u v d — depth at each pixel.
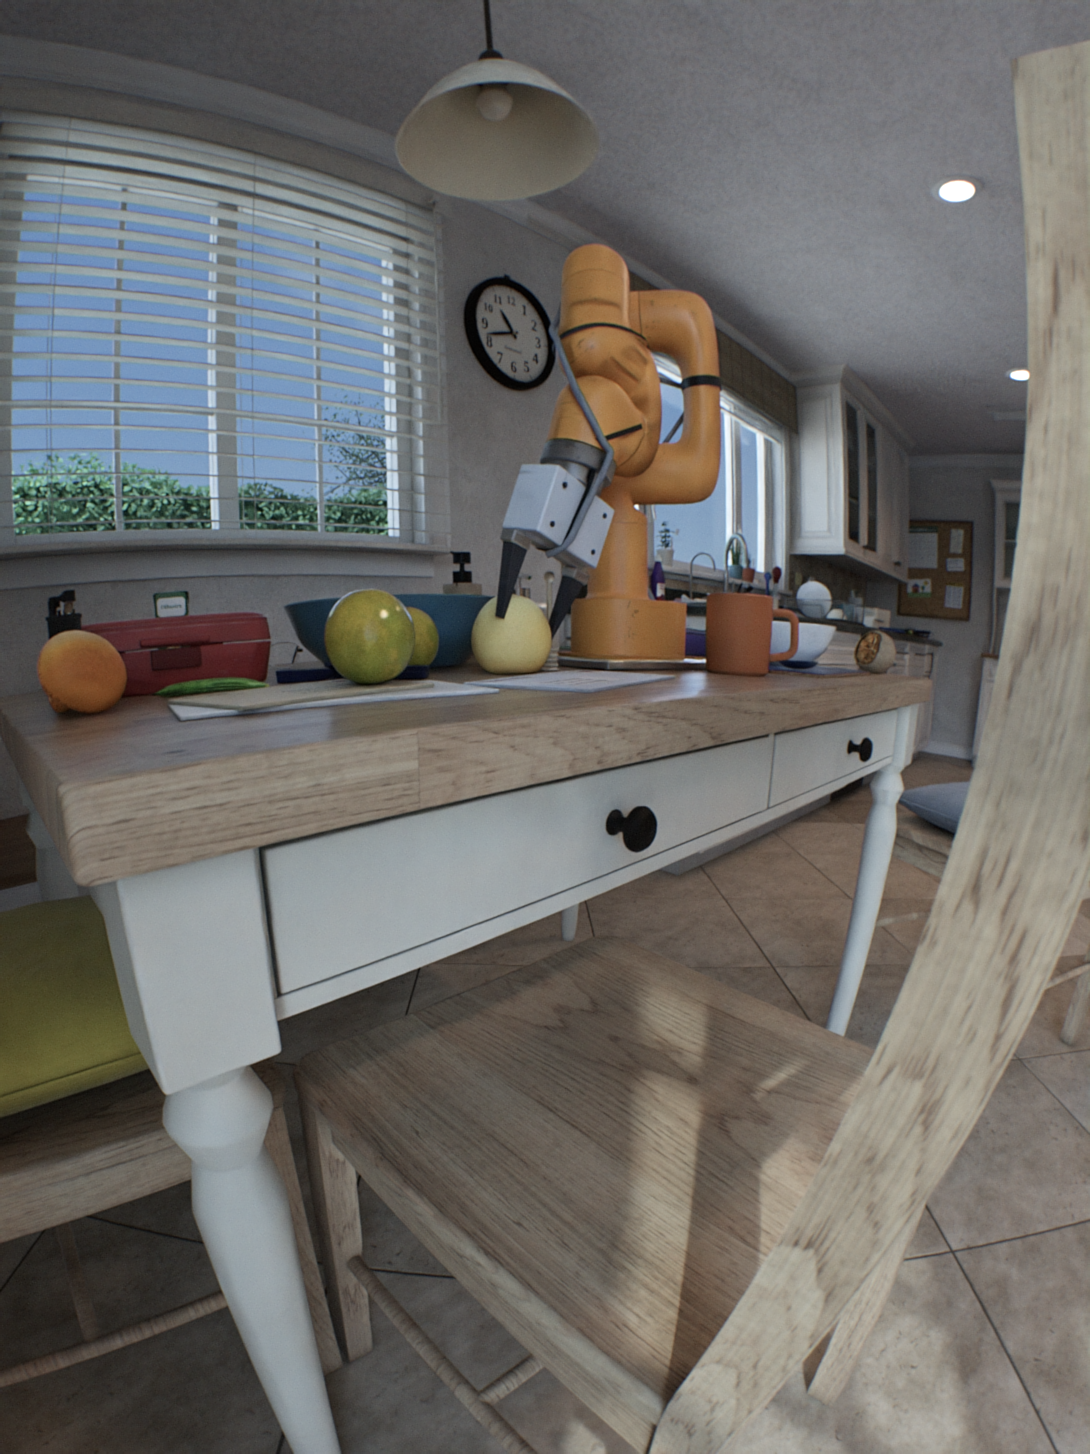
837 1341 0.527
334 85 1.120
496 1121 0.476
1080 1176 0.742
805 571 3.561
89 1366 0.626
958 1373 0.521
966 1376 0.513
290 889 0.326
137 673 0.596
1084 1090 0.927
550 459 0.597
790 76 0.919
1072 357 0.079
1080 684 0.099
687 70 0.985
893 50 0.727
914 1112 0.146
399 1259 0.824
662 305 0.617
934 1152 0.141
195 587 1.523
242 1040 0.305
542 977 0.684
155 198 1.064
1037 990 0.117
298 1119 1.112
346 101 1.191
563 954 0.732
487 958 1.683
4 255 1.022
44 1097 0.451
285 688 0.488
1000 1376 0.495
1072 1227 0.658
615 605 0.771
